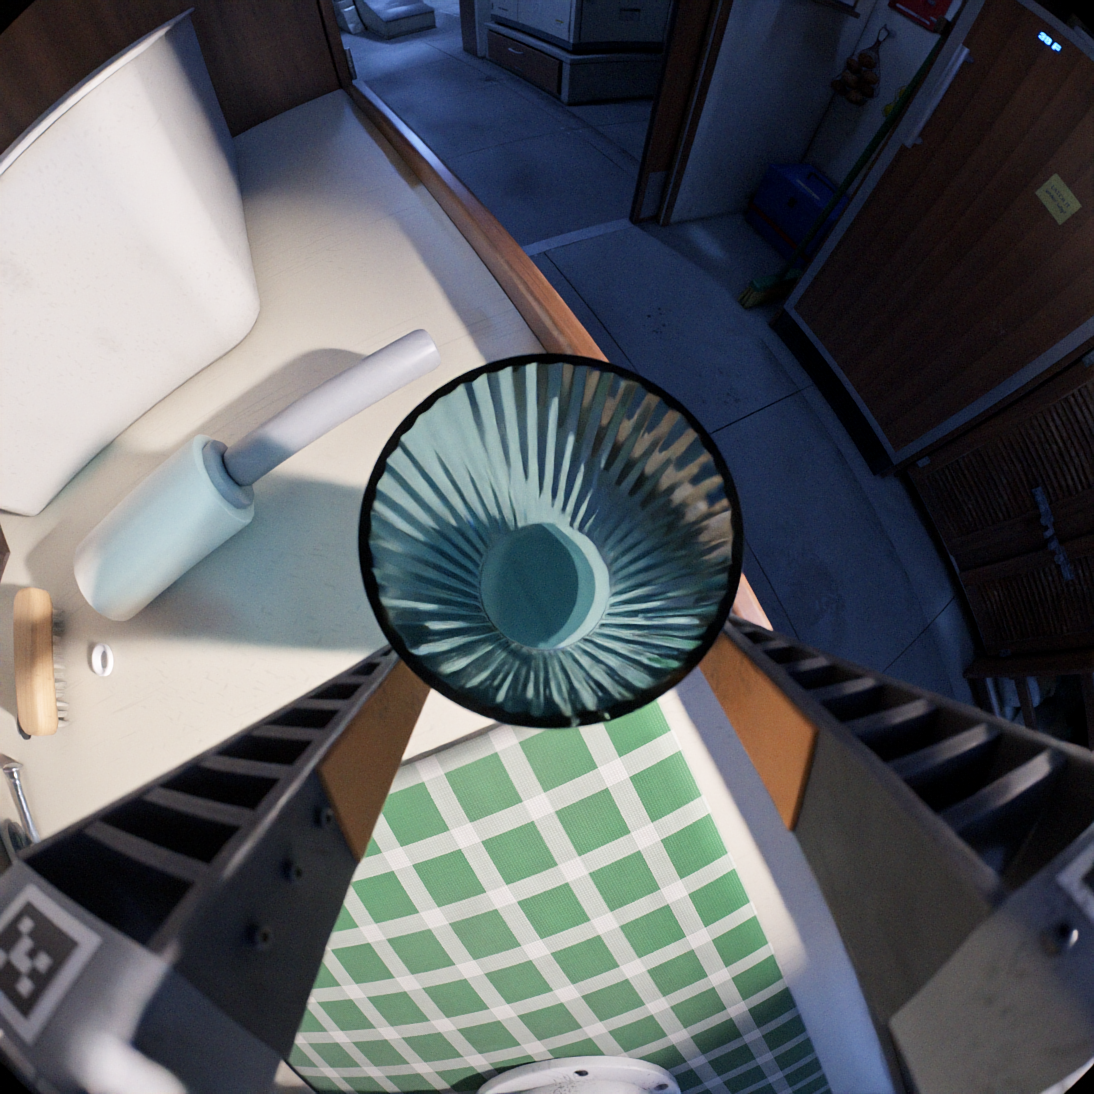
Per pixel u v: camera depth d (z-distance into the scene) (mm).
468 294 241
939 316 709
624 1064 139
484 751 187
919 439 946
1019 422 686
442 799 181
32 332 109
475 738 188
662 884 174
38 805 157
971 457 881
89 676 185
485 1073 142
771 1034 146
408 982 158
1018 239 412
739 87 824
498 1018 154
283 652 196
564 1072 136
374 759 77
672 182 1194
